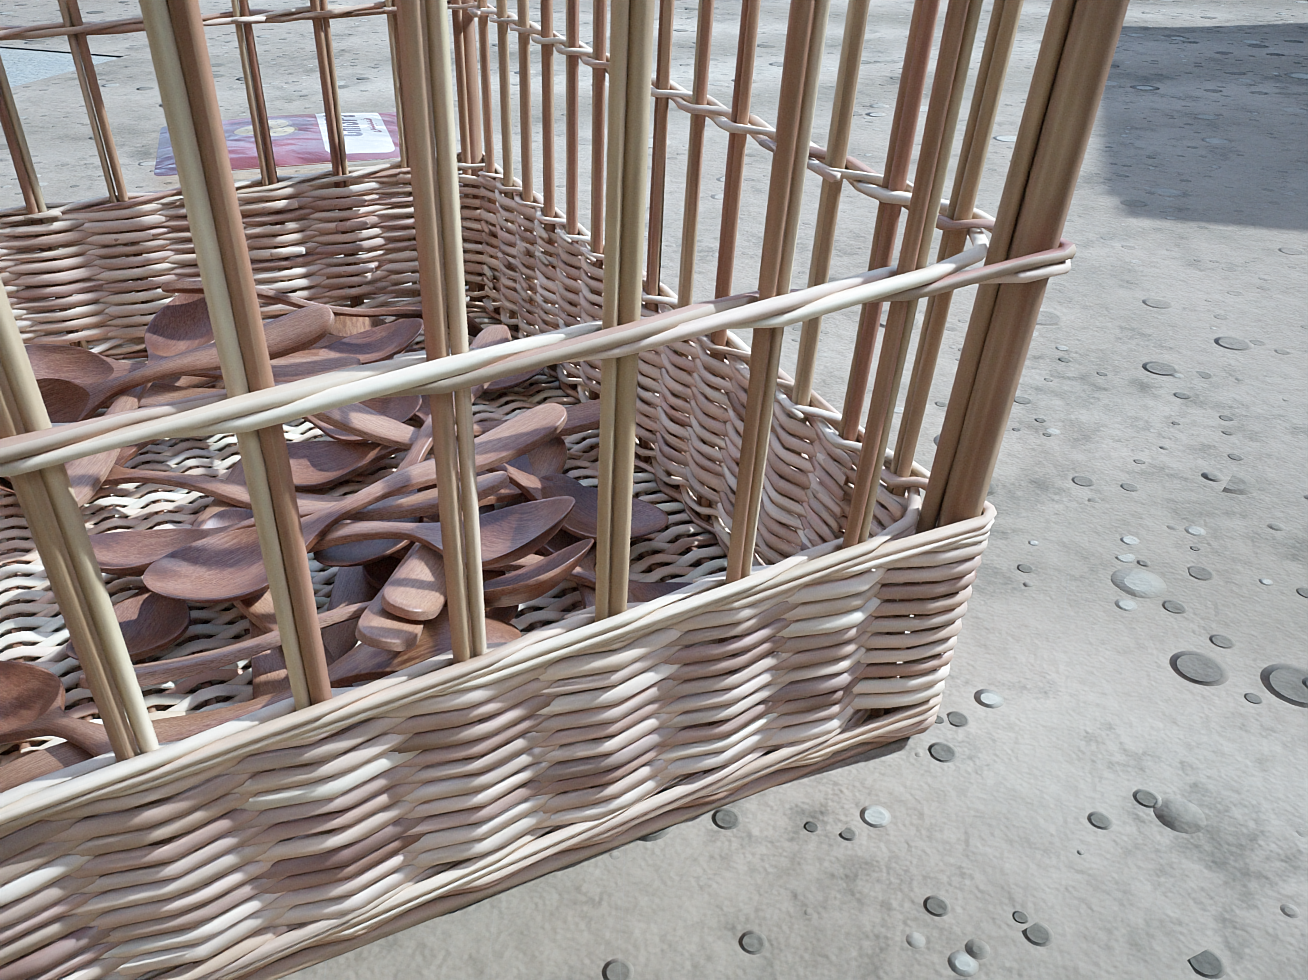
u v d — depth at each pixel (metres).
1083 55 0.321
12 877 0.303
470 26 0.767
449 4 0.768
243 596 0.468
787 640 0.404
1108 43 0.318
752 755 0.429
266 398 0.263
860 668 0.430
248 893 0.347
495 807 0.374
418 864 0.378
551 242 0.706
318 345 0.735
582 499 0.576
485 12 0.724
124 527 0.595
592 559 0.542
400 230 0.802
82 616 0.276
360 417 0.582
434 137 0.254
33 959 0.321
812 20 0.280
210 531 0.528
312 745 0.327
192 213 0.239
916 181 0.322
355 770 0.340
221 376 0.668
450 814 0.370
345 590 0.525
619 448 0.323
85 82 0.688
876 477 0.379
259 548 0.498
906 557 0.397
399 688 0.329
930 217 0.330
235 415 0.261
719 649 0.384
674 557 0.568
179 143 0.230
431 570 0.459
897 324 0.345
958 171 0.379
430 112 0.250
